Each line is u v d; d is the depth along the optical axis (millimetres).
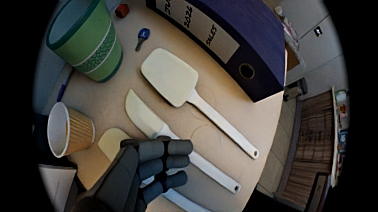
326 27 364
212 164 161
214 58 193
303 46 724
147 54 171
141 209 60
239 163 169
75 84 133
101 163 126
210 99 179
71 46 59
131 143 67
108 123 140
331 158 524
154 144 81
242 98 192
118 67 154
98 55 99
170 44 183
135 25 178
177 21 179
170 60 161
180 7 149
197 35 177
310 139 970
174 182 94
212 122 172
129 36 171
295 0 496
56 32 52
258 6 186
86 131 108
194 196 146
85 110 133
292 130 1422
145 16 186
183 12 154
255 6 178
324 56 540
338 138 548
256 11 169
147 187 80
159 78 154
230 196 156
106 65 123
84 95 136
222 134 172
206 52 194
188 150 93
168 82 156
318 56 613
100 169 124
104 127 137
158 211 131
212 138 168
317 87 1052
